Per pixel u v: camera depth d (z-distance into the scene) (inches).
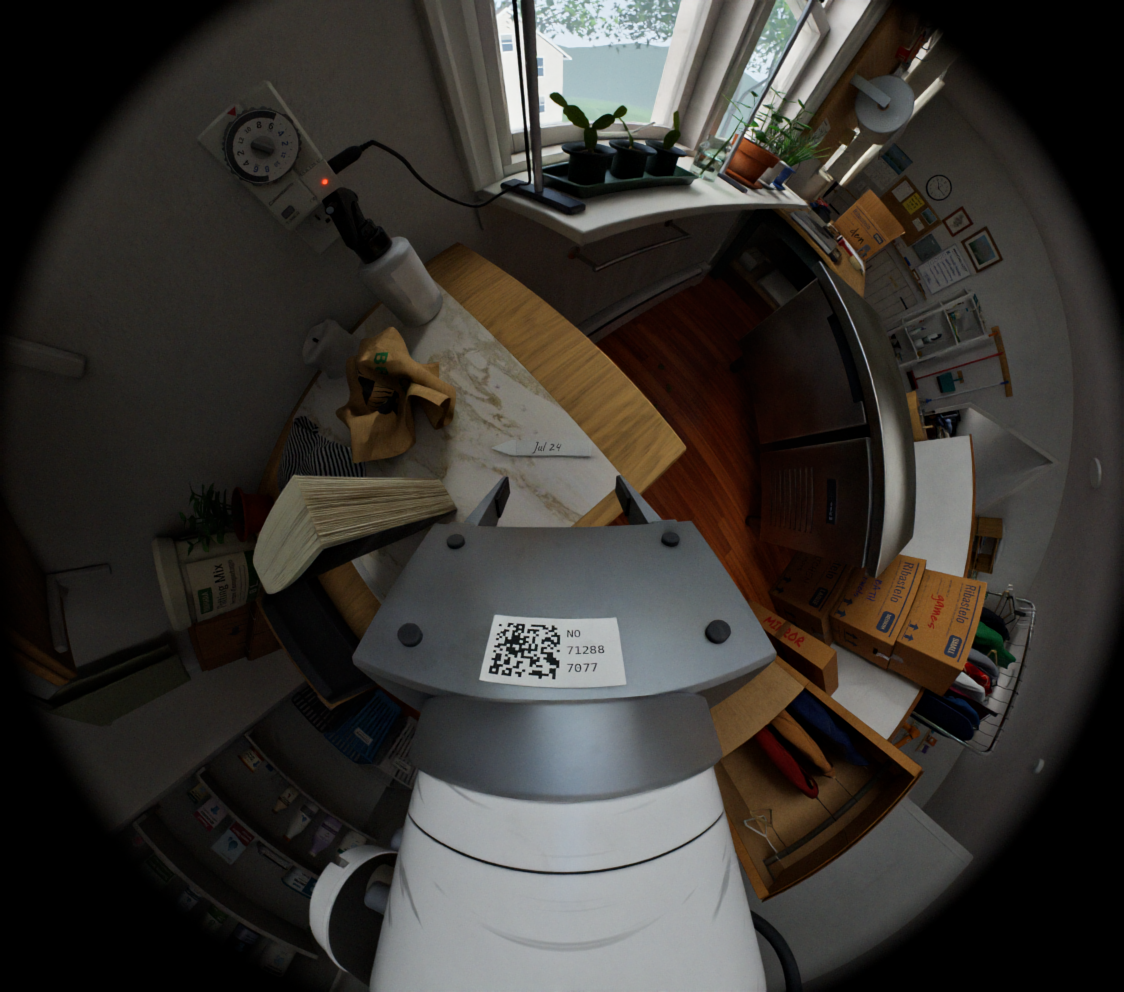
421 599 1.98
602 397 9.84
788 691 16.59
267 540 2.68
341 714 23.72
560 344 9.88
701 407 41.93
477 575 2.38
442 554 2.65
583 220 6.89
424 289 7.88
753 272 35.39
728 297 43.01
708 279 43.07
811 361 18.81
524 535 3.07
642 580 2.30
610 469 9.74
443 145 3.32
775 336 24.31
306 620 9.04
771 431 30.02
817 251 14.66
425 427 9.69
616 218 6.92
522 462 9.70
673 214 7.45
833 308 12.54
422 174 4.40
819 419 19.61
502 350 9.82
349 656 9.07
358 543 4.03
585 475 9.72
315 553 2.82
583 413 9.81
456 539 2.83
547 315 9.91
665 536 2.85
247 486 8.45
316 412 9.61
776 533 29.02
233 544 6.38
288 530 2.70
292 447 8.55
